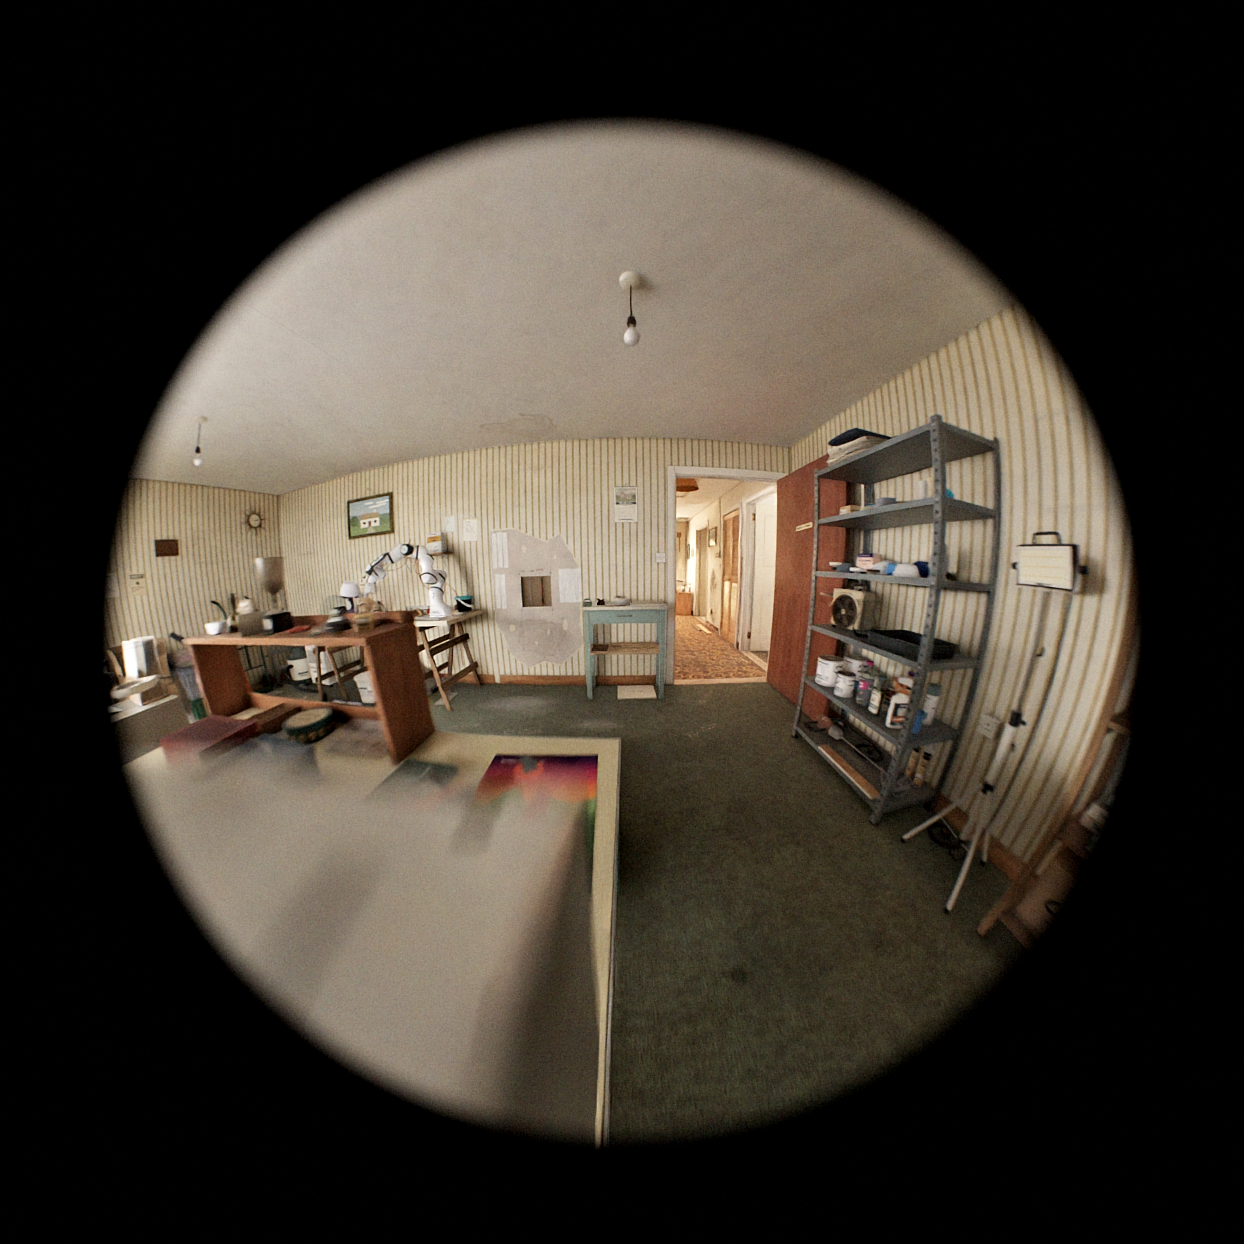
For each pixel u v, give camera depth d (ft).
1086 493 1.504
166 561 4.686
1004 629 2.815
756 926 2.609
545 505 8.954
